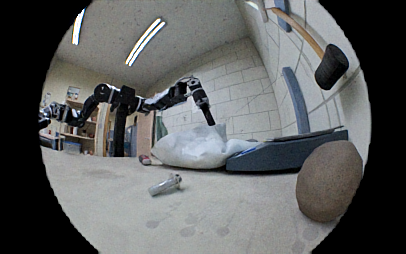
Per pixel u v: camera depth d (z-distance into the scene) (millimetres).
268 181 117
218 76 1244
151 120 1812
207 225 50
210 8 653
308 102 235
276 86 680
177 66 1797
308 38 70
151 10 542
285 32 191
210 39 1192
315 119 200
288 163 119
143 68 1665
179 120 1514
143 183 120
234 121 1038
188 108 1447
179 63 1716
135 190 92
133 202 65
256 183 121
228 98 1118
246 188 112
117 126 392
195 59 1585
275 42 345
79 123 217
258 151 153
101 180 79
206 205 81
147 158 257
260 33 501
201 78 1409
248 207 68
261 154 149
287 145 126
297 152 113
